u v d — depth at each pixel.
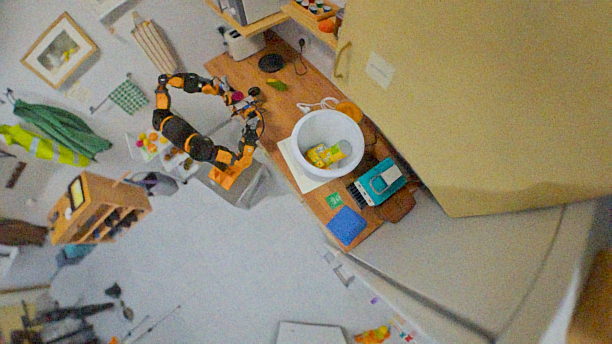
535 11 0.103
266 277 1.785
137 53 0.903
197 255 1.828
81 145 0.904
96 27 0.599
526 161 0.227
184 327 1.619
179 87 0.822
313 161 0.991
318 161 0.978
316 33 0.681
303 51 1.236
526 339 0.104
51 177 0.938
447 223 0.523
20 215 0.796
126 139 1.243
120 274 1.733
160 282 1.739
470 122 0.303
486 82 0.231
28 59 0.393
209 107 1.780
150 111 1.331
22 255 0.953
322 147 1.073
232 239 1.875
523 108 0.194
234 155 0.933
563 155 0.157
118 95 0.971
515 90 0.192
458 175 0.406
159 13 0.799
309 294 1.743
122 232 1.806
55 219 1.034
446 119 0.353
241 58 1.296
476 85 0.250
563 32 0.086
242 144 0.928
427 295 0.332
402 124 0.486
